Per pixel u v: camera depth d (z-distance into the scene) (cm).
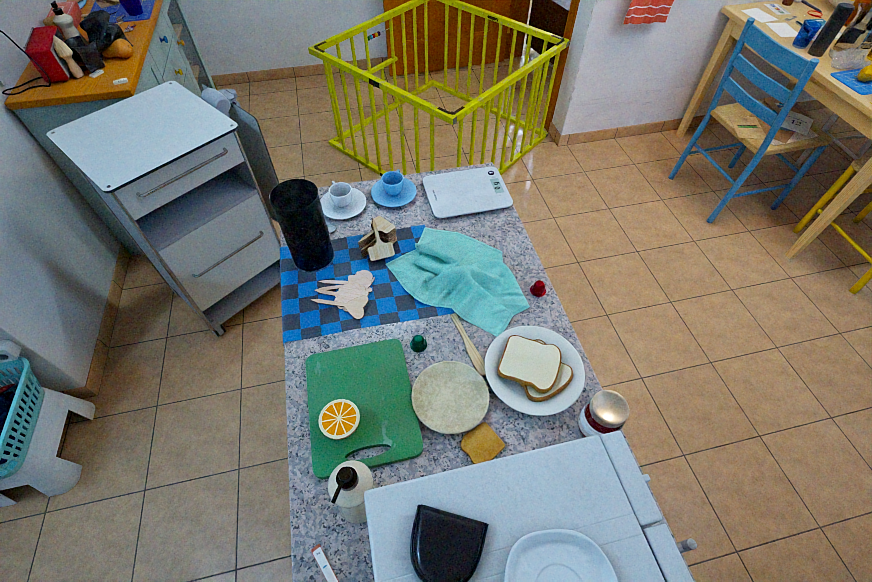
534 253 112.2
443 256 106.5
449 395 88.9
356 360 92.5
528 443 84.0
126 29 194.2
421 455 82.7
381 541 51.4
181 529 156.6
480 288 100.9
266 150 168.2
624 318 209.7
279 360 195.9
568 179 268.6
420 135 294.2
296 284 105.8
